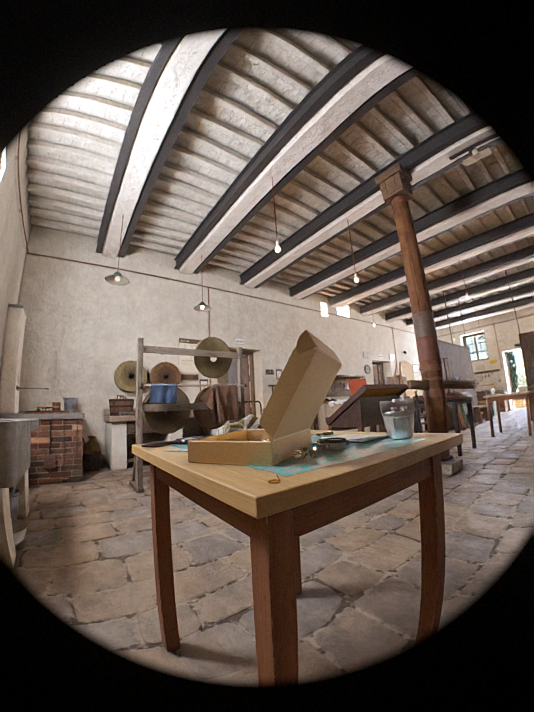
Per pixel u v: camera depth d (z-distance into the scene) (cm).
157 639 86.1
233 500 39.0
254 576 42.1
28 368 418.3
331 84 239.7
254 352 713.8
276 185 388.7
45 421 322.1
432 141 316.6
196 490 63.5
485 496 200.5
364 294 787.5
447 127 295.1
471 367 797.0
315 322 825.2
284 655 37.6
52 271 460.0
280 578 40.0
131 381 494.8
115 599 109.5
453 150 306.0
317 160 363.4
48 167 327.3
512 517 153.2
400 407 76.2
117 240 474.4
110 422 423.1
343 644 81.2
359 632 86.3
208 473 49.1
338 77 237.8
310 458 57.9
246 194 390.1
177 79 224.1
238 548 162.1
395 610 95.2
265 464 52.6
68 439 333.5
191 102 253.2
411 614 90.6
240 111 287.5
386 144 344.0
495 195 383.3
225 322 647.3
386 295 869.5
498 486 216.6
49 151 302.5
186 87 233.0
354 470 45.9
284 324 752.8
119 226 437.2
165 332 562.4
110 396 484.9
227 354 377.9
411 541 151.2
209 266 648.3
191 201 440.5
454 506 192.7
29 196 378.5
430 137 314.8
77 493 278.9
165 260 588.0
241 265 664.5
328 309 870.1
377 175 386.2
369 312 951.4
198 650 81.7
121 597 111.5
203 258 557.1
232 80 251.6
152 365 536.6
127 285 534.1
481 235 530.6
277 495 36.4
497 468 271.2
